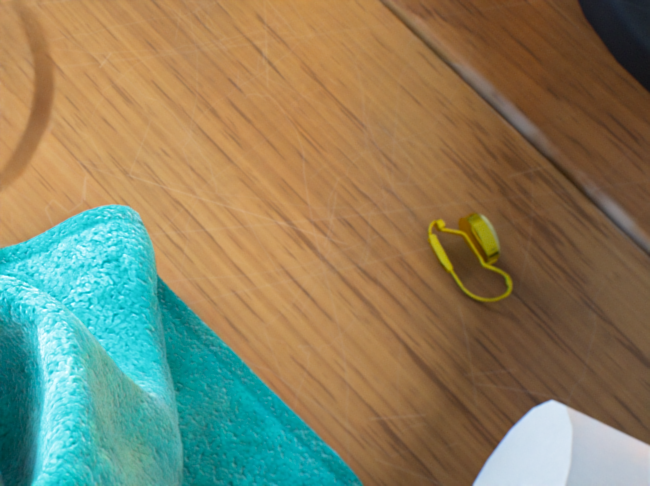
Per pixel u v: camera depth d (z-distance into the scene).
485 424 0.416
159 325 0.389
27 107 0.439
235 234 0.432
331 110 0.464
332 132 0.460
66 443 0.322
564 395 0.427
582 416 0.349
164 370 0.382
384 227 0.445
